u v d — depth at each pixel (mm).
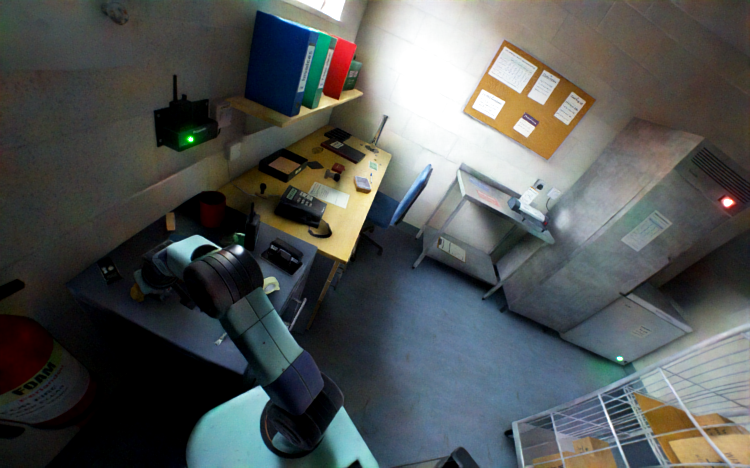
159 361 638
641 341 2181
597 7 1347
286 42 753
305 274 914
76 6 293
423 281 2258
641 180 1429
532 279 2084
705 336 1907
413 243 2642
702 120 1538
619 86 1575
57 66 304
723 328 1814
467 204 2410
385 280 2080
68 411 470
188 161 797
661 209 1398
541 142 1935
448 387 1573
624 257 1657
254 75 831
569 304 2022
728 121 1501
